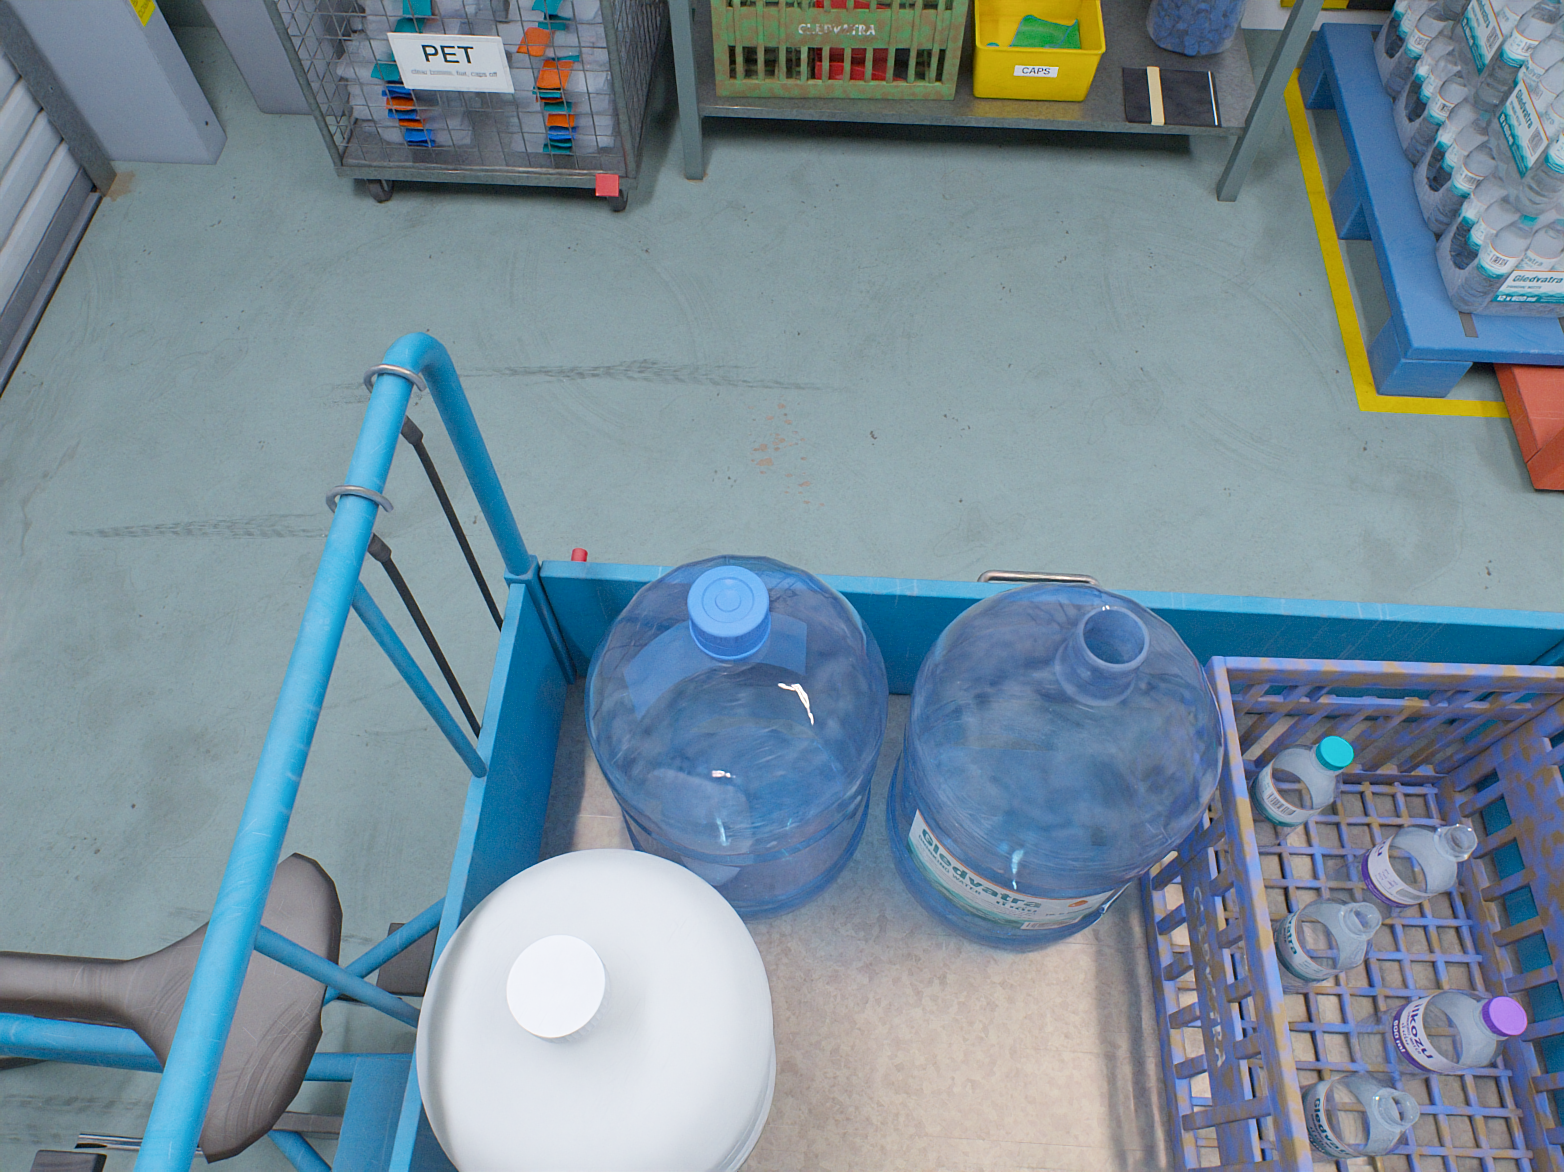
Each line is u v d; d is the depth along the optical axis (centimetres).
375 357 231.7
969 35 253.9
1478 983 116.1
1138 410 224.6
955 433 221.9
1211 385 227.7
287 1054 79.2
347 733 190.9
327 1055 132.0
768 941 119.4
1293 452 219.5
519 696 112.0
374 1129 115.5
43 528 211.2
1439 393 224.4
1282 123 266.7
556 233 249.2
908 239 248.1
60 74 241.0
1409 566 206.8
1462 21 216.0
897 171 258.8
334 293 240.4
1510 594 203.8
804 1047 114.2
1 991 81.5
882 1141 109.9
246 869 59.8
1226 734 98.9
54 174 242.2
